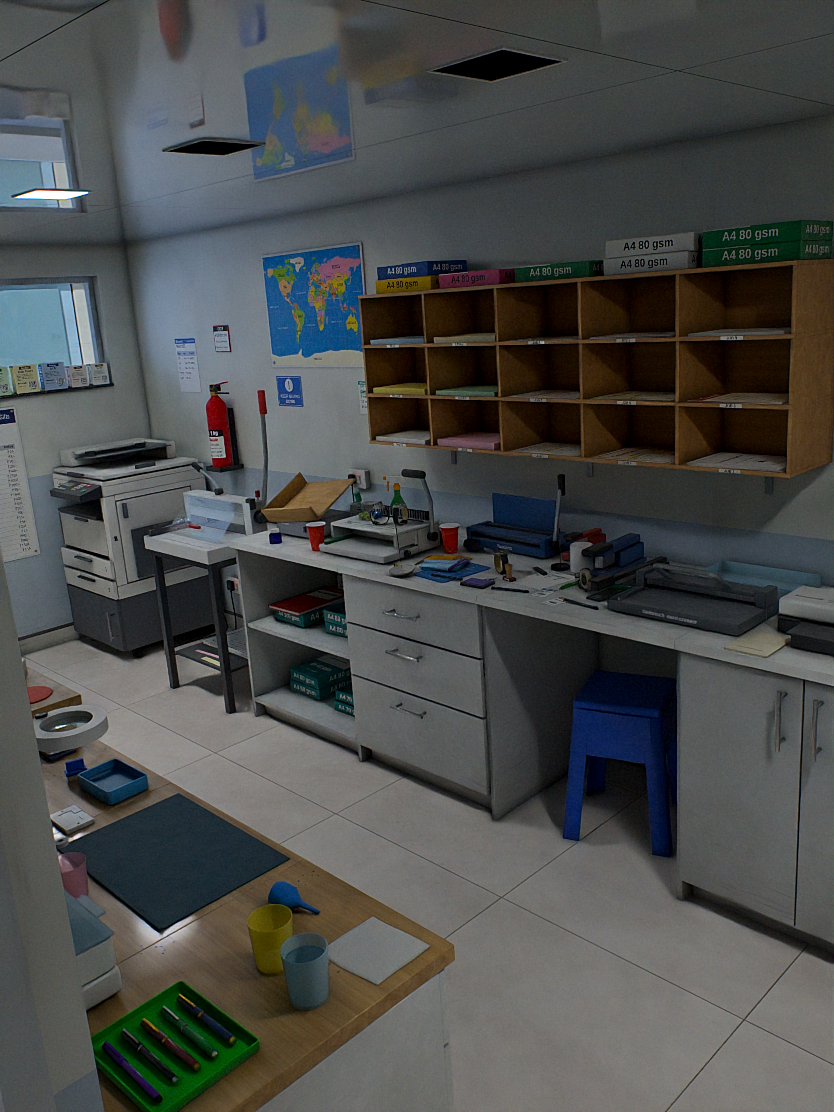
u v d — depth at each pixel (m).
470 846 3.246
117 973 1.460
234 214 4.327
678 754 2.769
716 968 2.589
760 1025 2.381
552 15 1.569
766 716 2.518
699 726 2.674
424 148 2.835
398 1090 1.485
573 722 3.164
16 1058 0.996
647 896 2.915
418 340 3.666
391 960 1.506
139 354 5.718
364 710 3.773
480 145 2.850
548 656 3.489
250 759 3.989
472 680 3.291
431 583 3.340
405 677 3.546
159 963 1.539
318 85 1.947
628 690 3.195
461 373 3.780
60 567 5.546
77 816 2.001
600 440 3.278
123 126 2.222
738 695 2.564
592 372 3.192
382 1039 1.442
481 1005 2.512
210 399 5.070
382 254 4.094
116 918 1.663
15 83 1.768
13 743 0.949
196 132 2.353
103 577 5.501
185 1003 1.422
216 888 1.725
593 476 3.574
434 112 2.306
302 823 3.464
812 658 2.458
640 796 3.493
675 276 3.150
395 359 4.002
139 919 1.656
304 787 3.724
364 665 3.707
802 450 2.764
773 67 2.067
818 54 1.974
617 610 2.902
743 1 1.563
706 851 2.754
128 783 2.073
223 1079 1.296
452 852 3.218
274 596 4.384
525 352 3.486
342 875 3.130
